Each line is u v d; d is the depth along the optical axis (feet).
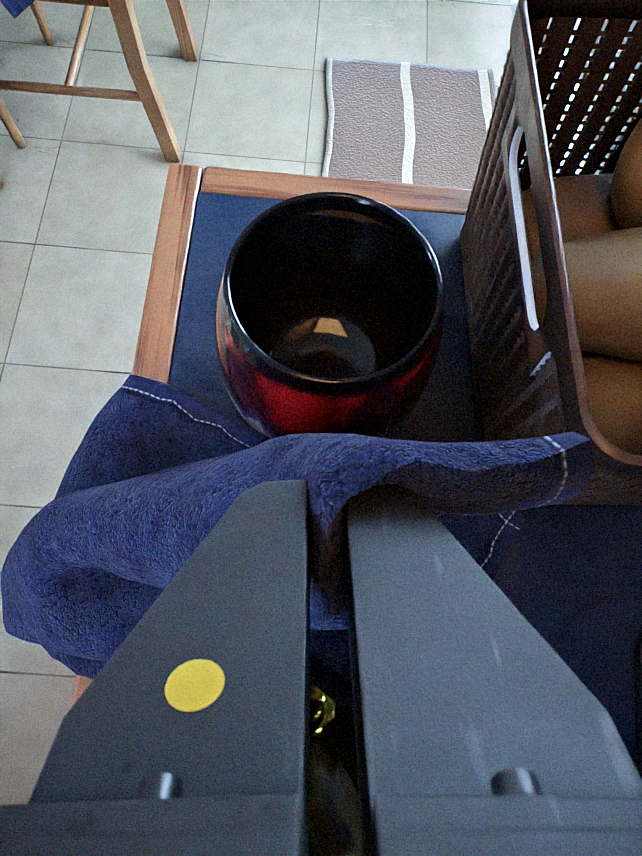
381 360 0.863
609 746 0.249
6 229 4.434
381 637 0.300
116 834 0.203
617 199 0.760
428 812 0.207
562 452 0.381
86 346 4.159
